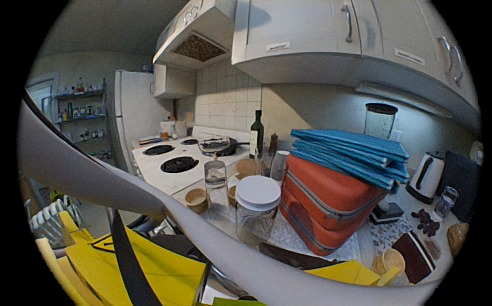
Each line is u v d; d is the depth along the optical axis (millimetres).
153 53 1339
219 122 930
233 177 421
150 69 1148
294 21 233
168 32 603
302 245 172
